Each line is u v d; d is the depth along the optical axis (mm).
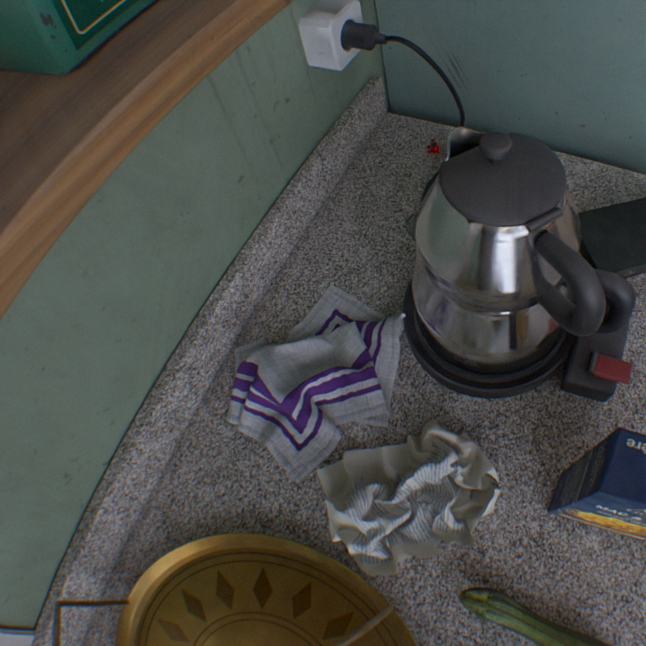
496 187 342
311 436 468
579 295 316
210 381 500
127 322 385
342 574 376
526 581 380
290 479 441
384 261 603
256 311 561
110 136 147
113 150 150
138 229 378
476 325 414
